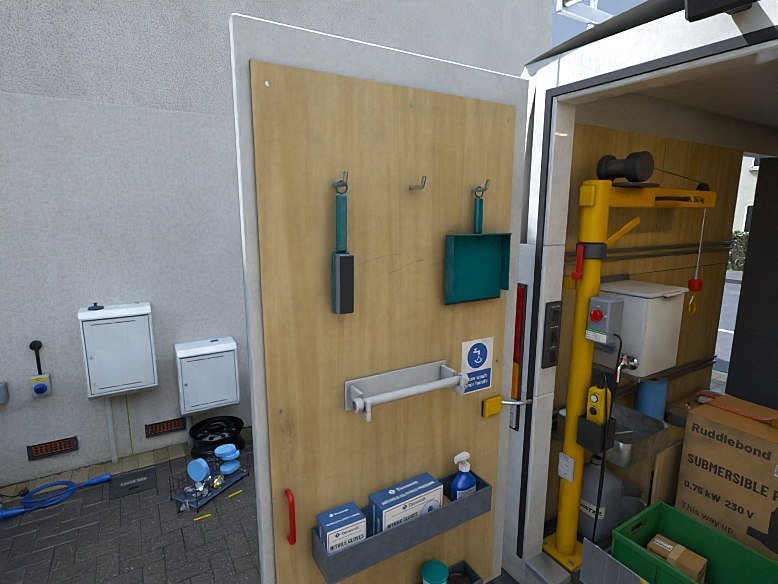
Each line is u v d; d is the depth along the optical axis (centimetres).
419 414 119.3
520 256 144.1
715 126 192.0
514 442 154.2
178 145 309.3
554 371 146.7
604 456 140.2
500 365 132.9
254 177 88.0
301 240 94.3
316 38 90.1
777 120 200.6
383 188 102.6
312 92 90.5
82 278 292.2
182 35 300.2
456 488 122.3
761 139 217.5
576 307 142.5
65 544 238.7
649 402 177.1
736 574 138.3
